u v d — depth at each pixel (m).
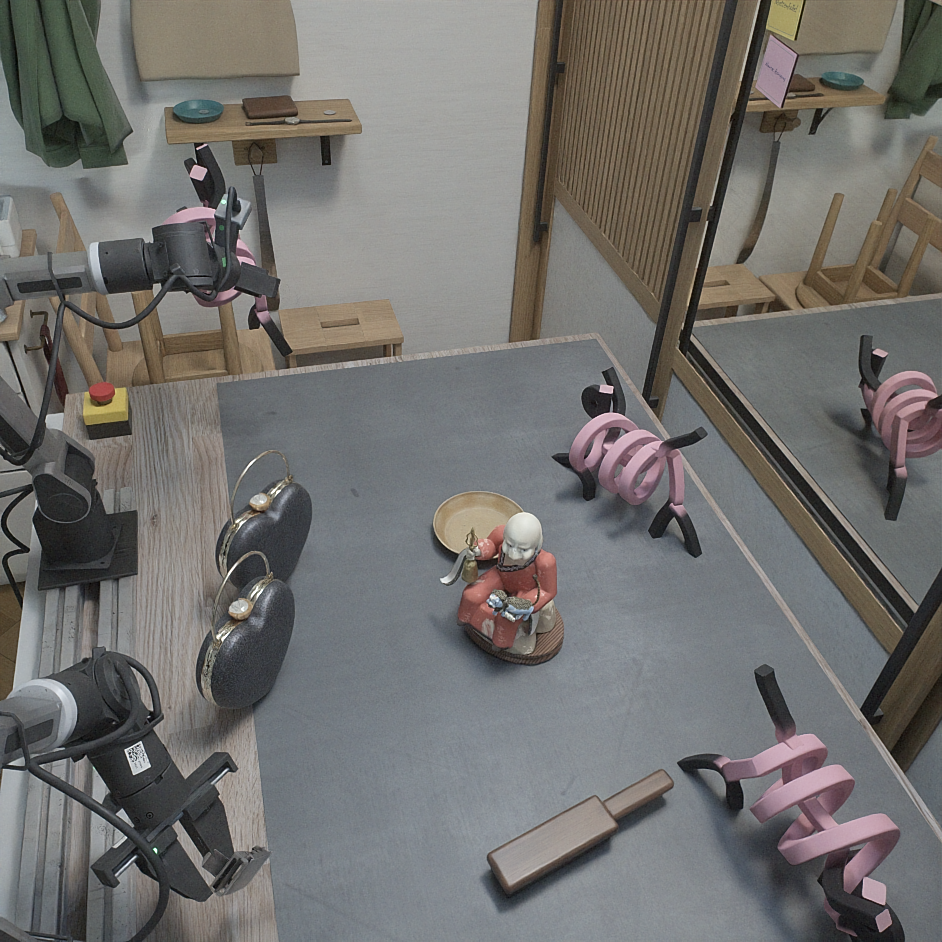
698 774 1.096
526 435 1.579
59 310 0.984
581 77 2.064
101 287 0.993
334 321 2.358
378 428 1.574
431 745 1.108
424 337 2.611
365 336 2.305
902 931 0.826
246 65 1.952
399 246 2.398
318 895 0.964
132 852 0.809
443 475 1.488
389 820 1.032
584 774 1.088
